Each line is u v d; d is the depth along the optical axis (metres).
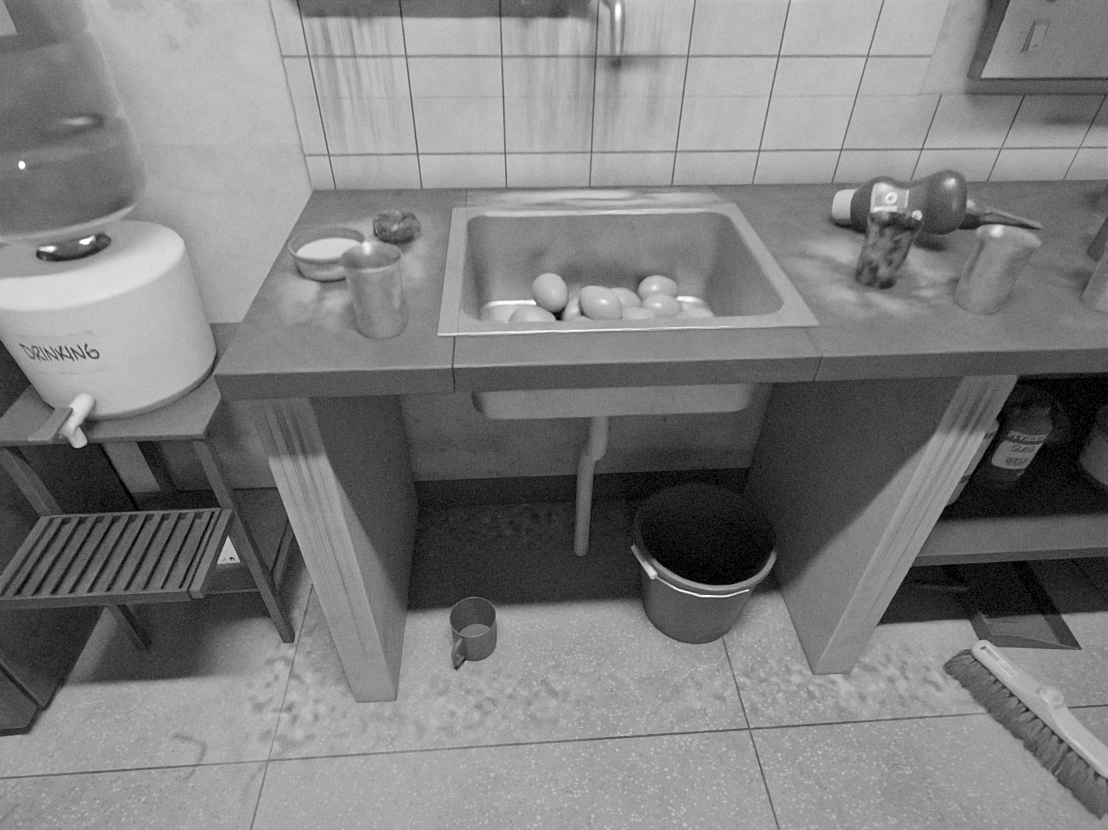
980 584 1.559
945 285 0.932
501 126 1.121
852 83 1.117
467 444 1.593
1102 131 1.200
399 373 0.768
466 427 1.558
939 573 1.586
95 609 1.438
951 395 0.913
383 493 1.268
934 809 1.188
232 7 0.996
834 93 1.125
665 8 1.027
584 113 1.117
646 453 1.655
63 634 1.334
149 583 1.043
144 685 1.345
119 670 1.369
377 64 1.048
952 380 0.909
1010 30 1.049
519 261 1.150
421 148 1.135
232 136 1.112
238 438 1.531
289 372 0.757
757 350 0.801
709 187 1.203
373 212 1.097
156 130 1.098
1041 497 1.284
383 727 1.287
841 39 1.072
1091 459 1.300
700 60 1.077
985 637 1.427
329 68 1.047
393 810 1.175
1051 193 1.203
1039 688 1.244
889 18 1.058
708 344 0.809
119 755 1.240
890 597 1.212
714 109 1.128
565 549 1.626
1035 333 0.839
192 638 1.427
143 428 1.040
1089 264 0.988
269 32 1.020
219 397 1.102
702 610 1.319
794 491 1.440
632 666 1.392
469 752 1.253
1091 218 1.119
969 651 1.361
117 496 1.531
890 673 1.387
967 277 0.865
